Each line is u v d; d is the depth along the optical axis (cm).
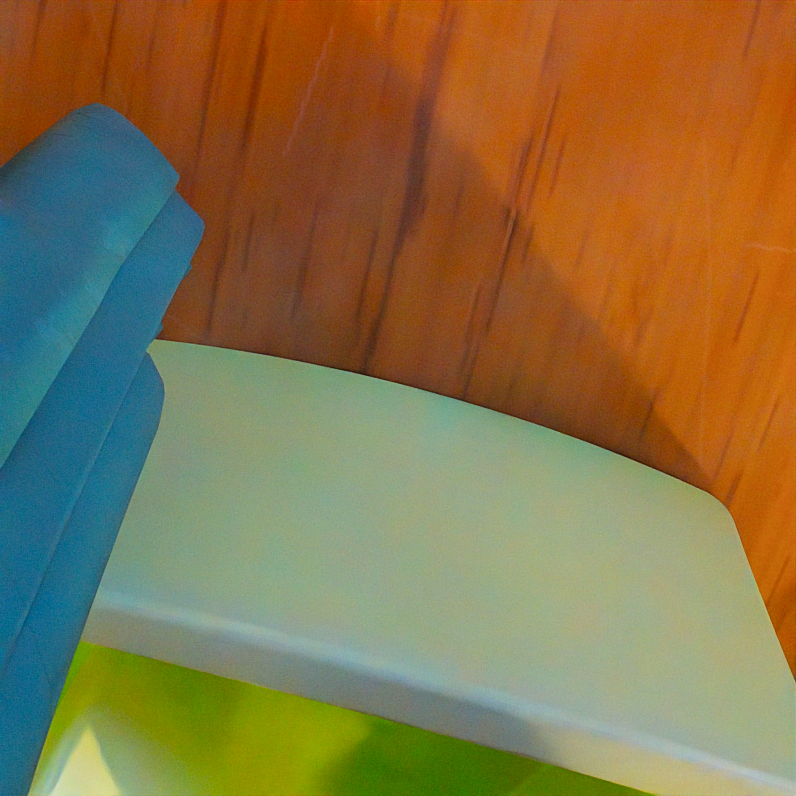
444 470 8.4
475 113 8.8
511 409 9.9
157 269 5.2
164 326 9.9
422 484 8.1
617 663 6.5
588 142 8.8
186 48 8.8
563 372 9.7
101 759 7.9
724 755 5.9
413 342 9.7
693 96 8.5
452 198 9.1
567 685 6.1
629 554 8.1
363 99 8.9
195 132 9.1
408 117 8.9
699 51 8.4
